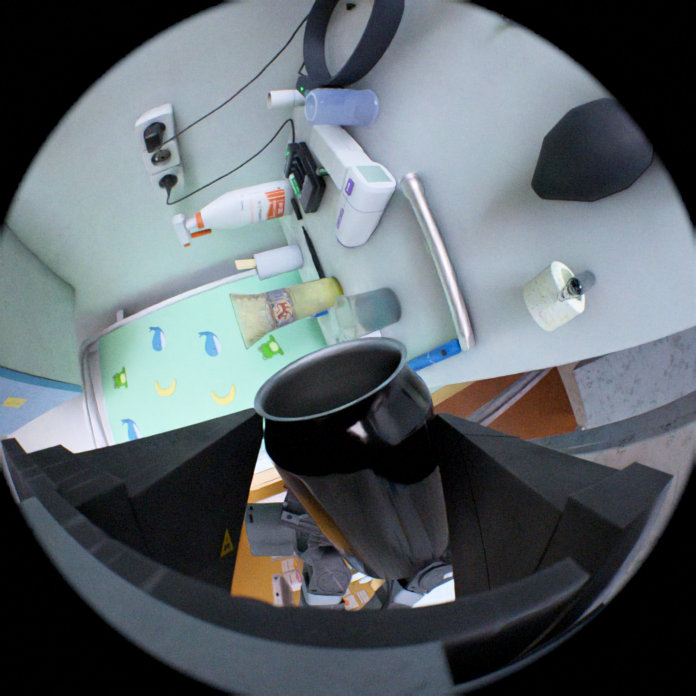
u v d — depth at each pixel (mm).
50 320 321
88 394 773
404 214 229
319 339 805
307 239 475
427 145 165
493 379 1292
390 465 73
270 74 254
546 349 145
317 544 263
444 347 230
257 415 94
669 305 52
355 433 72
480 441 65
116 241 438
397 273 278
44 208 183
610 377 491
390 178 215
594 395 556
